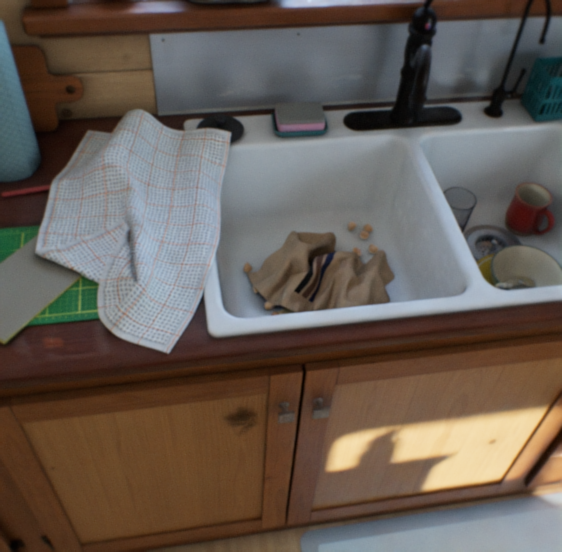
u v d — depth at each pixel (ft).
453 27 4.533
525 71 4.556
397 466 5.079
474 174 4.928
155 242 3.822
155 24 4.008
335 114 4.695
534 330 4.018
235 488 4.890
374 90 4.810
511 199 5.127
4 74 3.678
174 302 3.567
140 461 4.337
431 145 4.673
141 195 4.046
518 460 5.329
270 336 3.465
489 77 4.893
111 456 4.223
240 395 3.889
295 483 4.945
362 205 4.940
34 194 4.074
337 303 4.214
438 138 4.641
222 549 5.701
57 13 3.908
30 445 3.933
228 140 4.378
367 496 5.427
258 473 4.765
